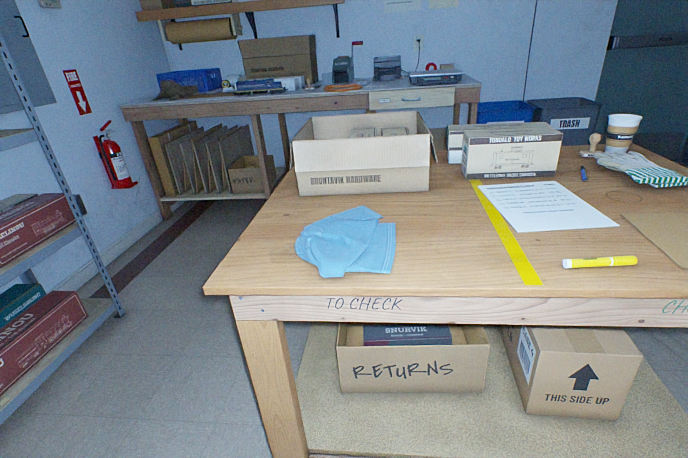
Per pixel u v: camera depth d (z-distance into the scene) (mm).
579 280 636
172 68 3125
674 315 656
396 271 698
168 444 1272
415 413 1092
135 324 1849
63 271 2090
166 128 3061
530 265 685
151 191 2860
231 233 2674
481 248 750
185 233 2727
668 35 2815
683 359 1434
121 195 2544
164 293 2069
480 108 2986
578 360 946
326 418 1098
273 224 917
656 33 2825
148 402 1431
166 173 2816
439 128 2866
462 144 1197
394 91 2266
